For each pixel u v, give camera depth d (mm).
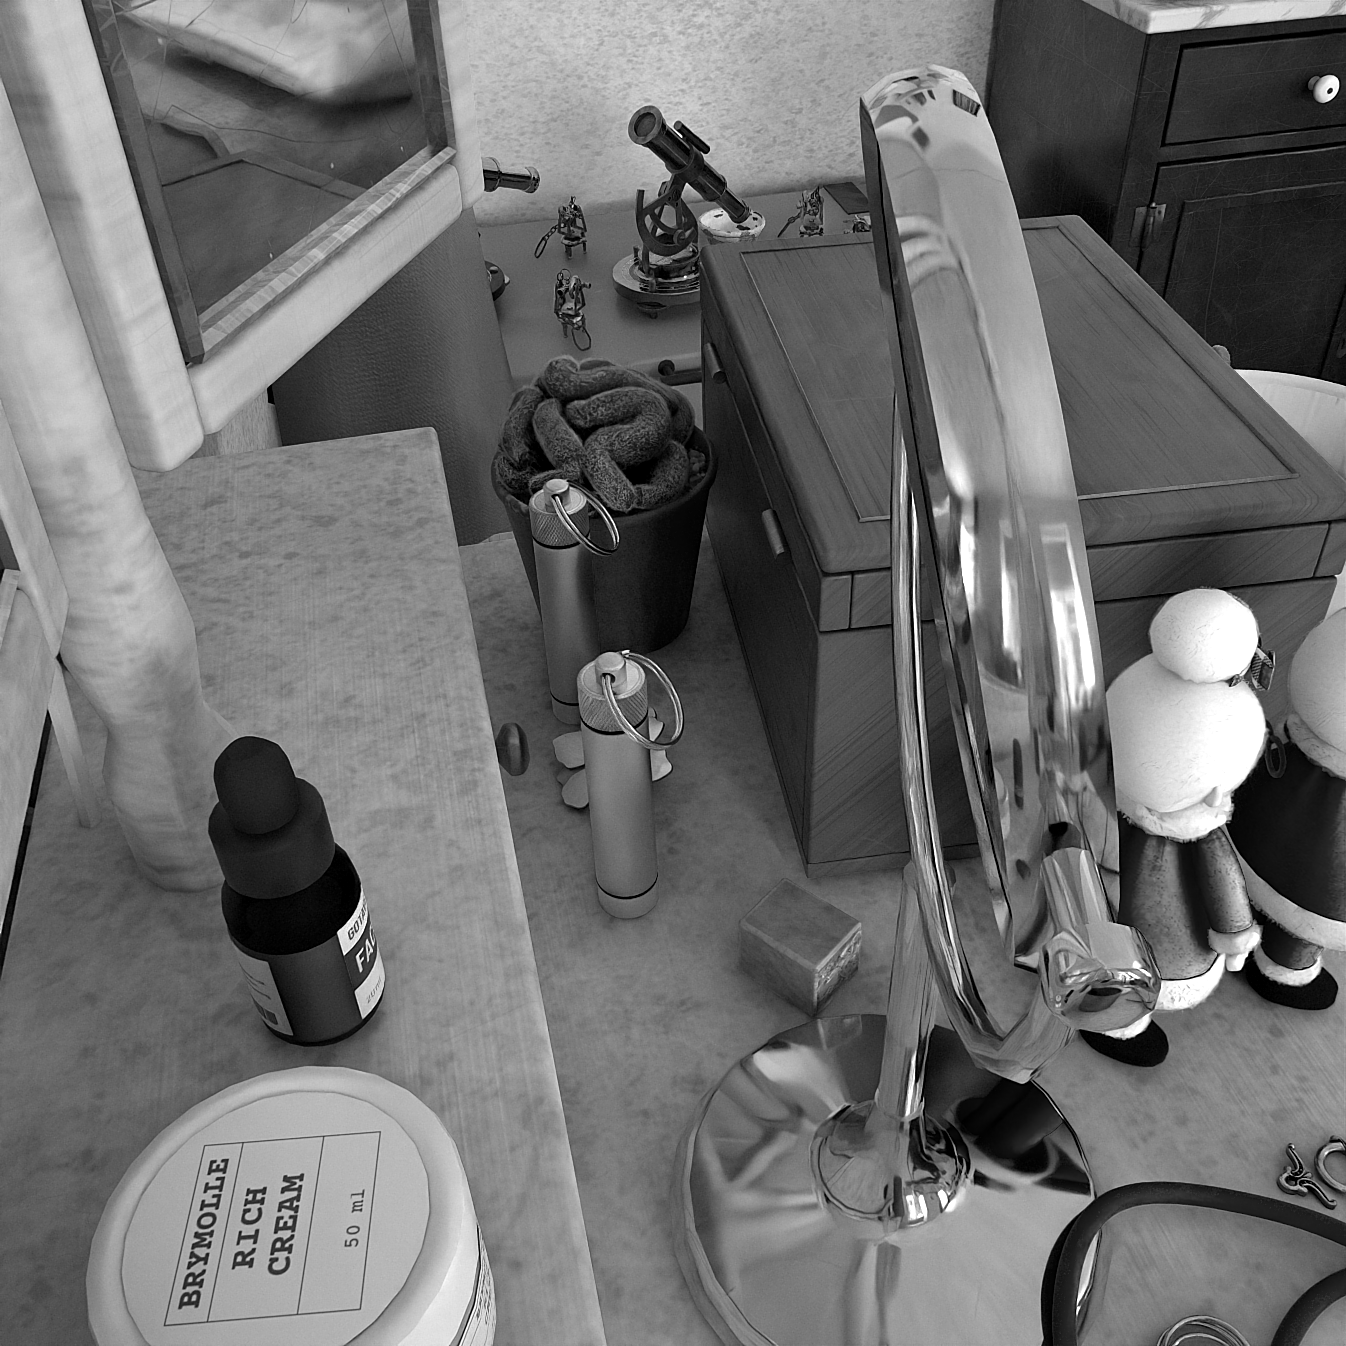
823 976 396
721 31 1650
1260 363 1675
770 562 444
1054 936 158
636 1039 402
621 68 1650
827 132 1758
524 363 1364
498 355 757
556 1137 283
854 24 1681
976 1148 350
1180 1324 328
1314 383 1379
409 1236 218
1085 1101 381
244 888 269
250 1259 216
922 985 290
